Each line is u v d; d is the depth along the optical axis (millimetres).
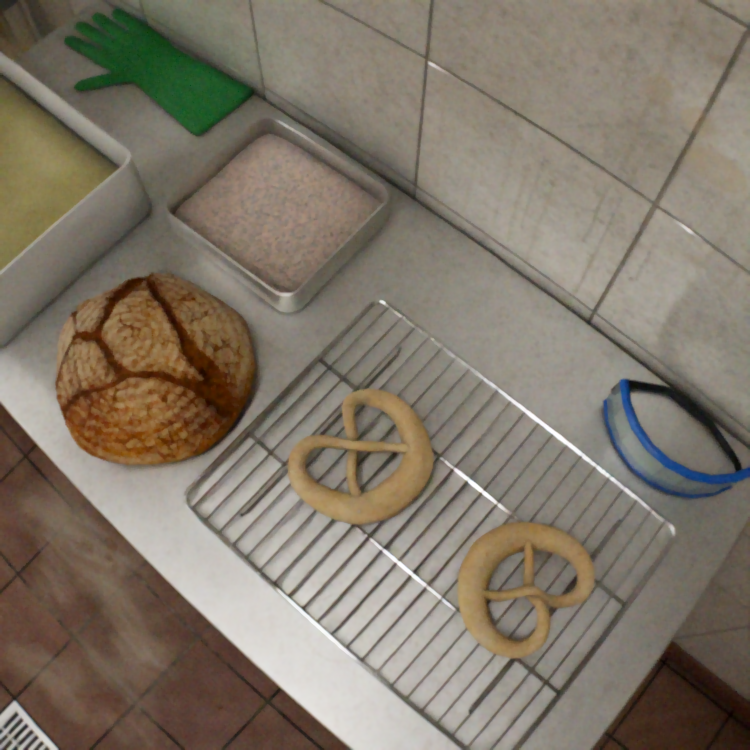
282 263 797
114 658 1462
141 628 1490
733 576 980
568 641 659
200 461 732
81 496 1606
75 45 971
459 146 726
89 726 1402
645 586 678
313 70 800
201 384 698
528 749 619
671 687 1430
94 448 696
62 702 1421
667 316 688
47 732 1393
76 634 1482
